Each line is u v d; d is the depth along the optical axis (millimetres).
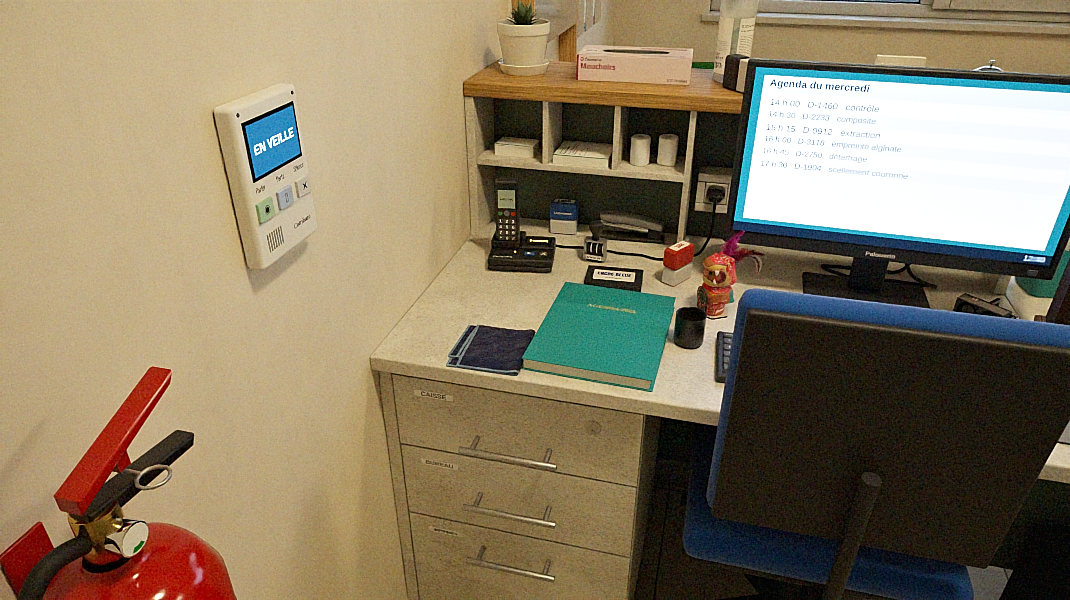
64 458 616
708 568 1694
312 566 1073
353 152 1037
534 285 1383
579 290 1319
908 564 1132
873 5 2887
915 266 1454
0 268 539
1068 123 1071
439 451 1260
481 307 1309
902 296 1320
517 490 1255
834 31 2901
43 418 591
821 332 846
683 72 1380
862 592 1147
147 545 574
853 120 1156
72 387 615
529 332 1206
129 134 641
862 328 829
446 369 1139
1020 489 900
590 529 1253
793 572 1149
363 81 1039
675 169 1440
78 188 596
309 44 895
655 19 3056
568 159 1463
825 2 2926
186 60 696
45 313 581
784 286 1379
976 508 935
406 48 1162
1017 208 1146
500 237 1458
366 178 1085
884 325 829
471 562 1314
